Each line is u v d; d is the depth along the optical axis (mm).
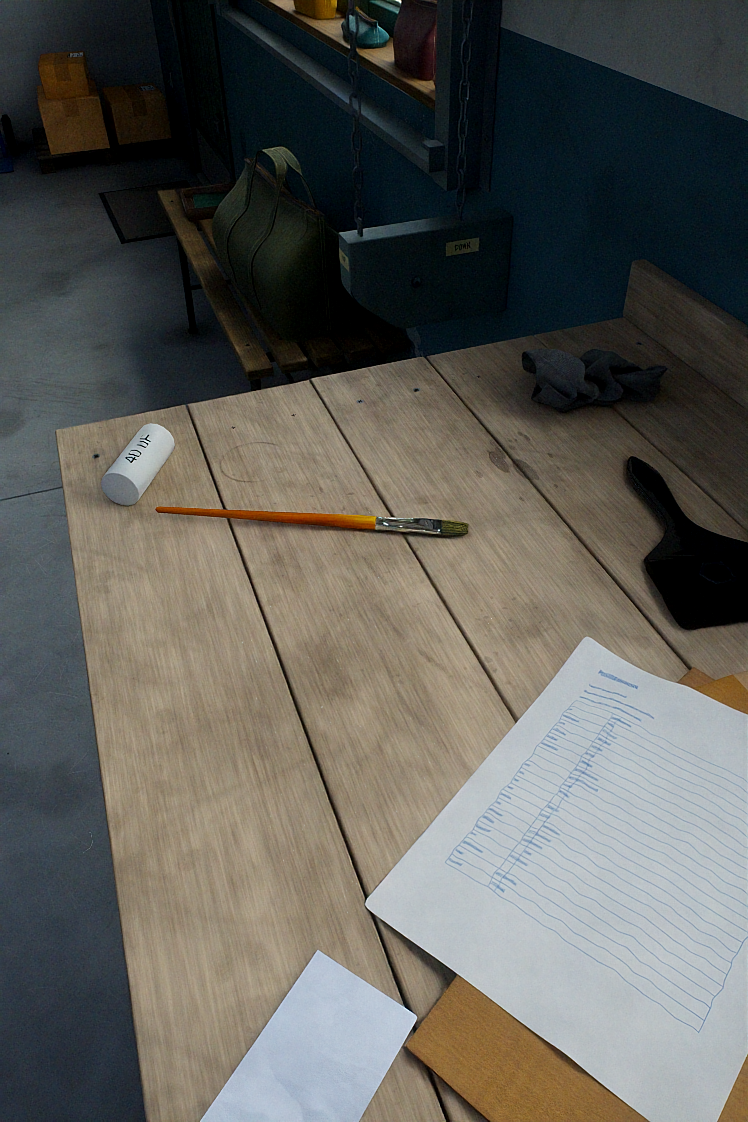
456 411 957
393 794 587
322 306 1945
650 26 971
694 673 655
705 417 933
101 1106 1211
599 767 587
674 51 944
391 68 1752
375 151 1907
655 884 516
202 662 684
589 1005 468
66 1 4515
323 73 2042
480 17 1295
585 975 481
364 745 619
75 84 4271
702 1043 454
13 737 1705
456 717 635
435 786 591
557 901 514
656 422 928
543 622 706
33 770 1644
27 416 2628
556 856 536
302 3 2244
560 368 913
